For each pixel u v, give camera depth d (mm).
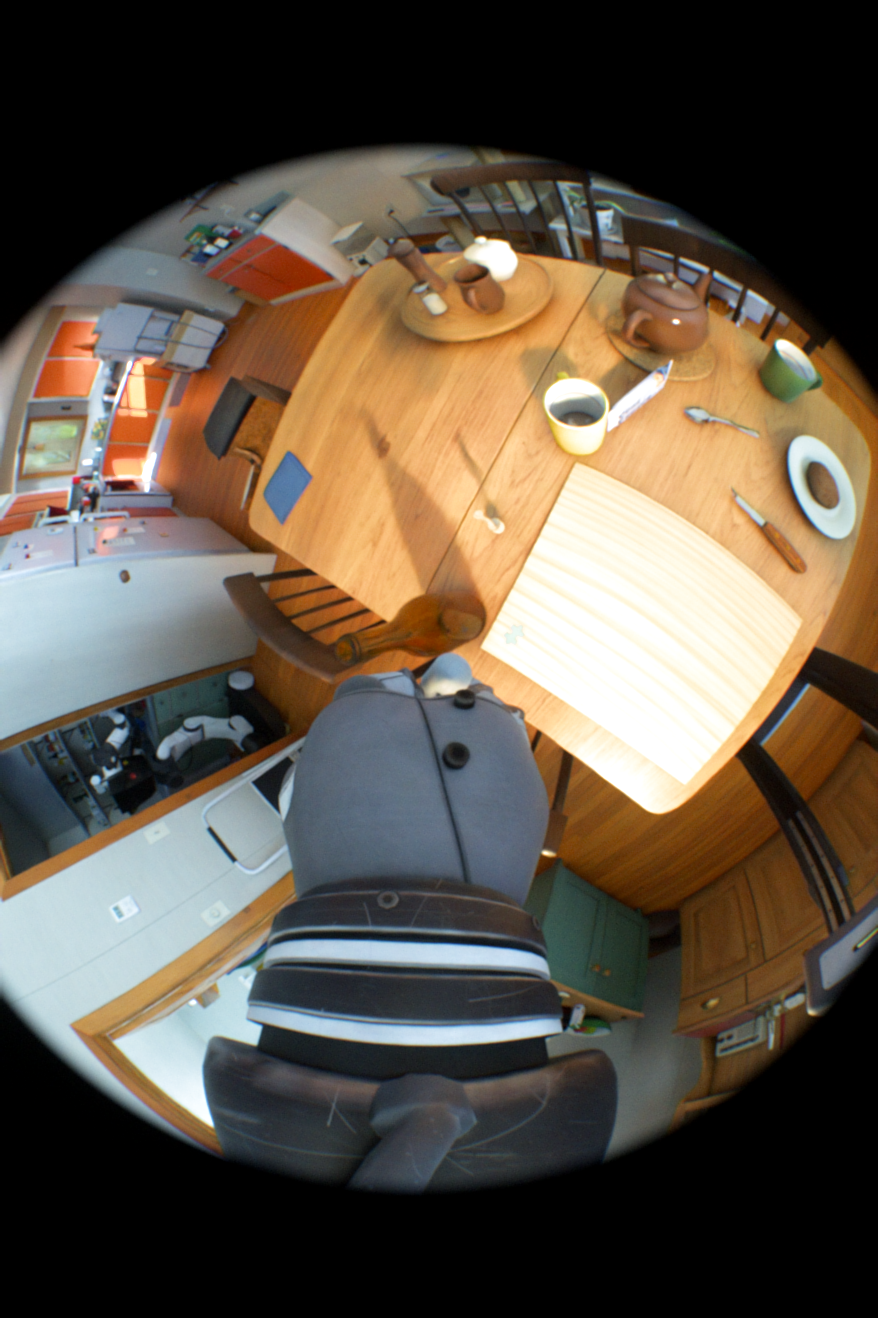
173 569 1211
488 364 353
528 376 334
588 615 408
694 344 141
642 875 1137
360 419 492
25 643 620
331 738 72
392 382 437
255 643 2066
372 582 580
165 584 1216
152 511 2120
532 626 454
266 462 643
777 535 215
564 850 1334
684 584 325
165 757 1493
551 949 853
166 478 2532
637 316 147
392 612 576
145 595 1144
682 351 167
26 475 1277
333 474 557
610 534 361
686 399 229
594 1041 611
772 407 139
